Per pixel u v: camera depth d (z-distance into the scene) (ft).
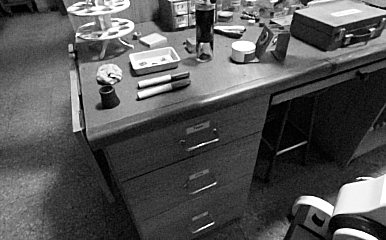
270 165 4.073
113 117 1.610
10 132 5.659
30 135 5.547
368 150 4.447
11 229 3.827
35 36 10.613
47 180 4.539
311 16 2.302
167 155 2.038
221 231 3.662
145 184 2.153
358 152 4.420
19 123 5.906
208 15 1.905
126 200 2.276
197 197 2.705
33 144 5.311
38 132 5.616
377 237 1.577
